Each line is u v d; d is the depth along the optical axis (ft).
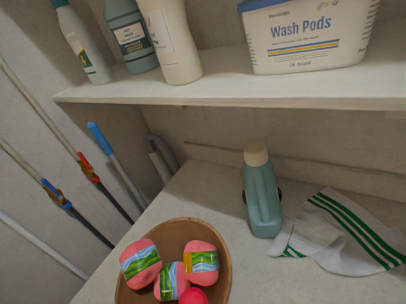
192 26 1.967
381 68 0.860
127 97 1.522
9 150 1.953
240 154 2.630
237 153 2.648
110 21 1.721
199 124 2.778
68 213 2.596
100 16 2.492
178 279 1.584
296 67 1.028
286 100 0.905
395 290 1.462
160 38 1.231
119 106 2.981
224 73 1.336
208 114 2.576
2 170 2.030
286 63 1.036
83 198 2.728
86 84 2.278
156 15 1.149
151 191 3.730
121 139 3.080
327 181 2.193
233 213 2.300
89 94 1.884
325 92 0.833
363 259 1.640
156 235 1.904
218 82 1.241
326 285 1.588
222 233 2.151
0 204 2.052
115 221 3.185
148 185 3.650
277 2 0.878
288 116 2.032
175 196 2.737
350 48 0.895
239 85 1.121
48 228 2.433
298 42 0.953
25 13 2.016
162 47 1.265
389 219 1.826
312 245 1.788
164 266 1.671
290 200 2.233
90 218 2.845
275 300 1.602
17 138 2.092
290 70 1.051
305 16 0.878
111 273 2.141
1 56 1.919
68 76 2.394
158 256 1.619
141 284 1.511
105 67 1.979
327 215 1.962
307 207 2.115
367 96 0.743
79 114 2.548
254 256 1.891
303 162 2.211
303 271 1.699
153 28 1.218
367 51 1.019
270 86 1.010
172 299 1.569
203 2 1.780
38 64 2.152
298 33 0.930
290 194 2.290
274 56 1.039
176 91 1.318
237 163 2.770
